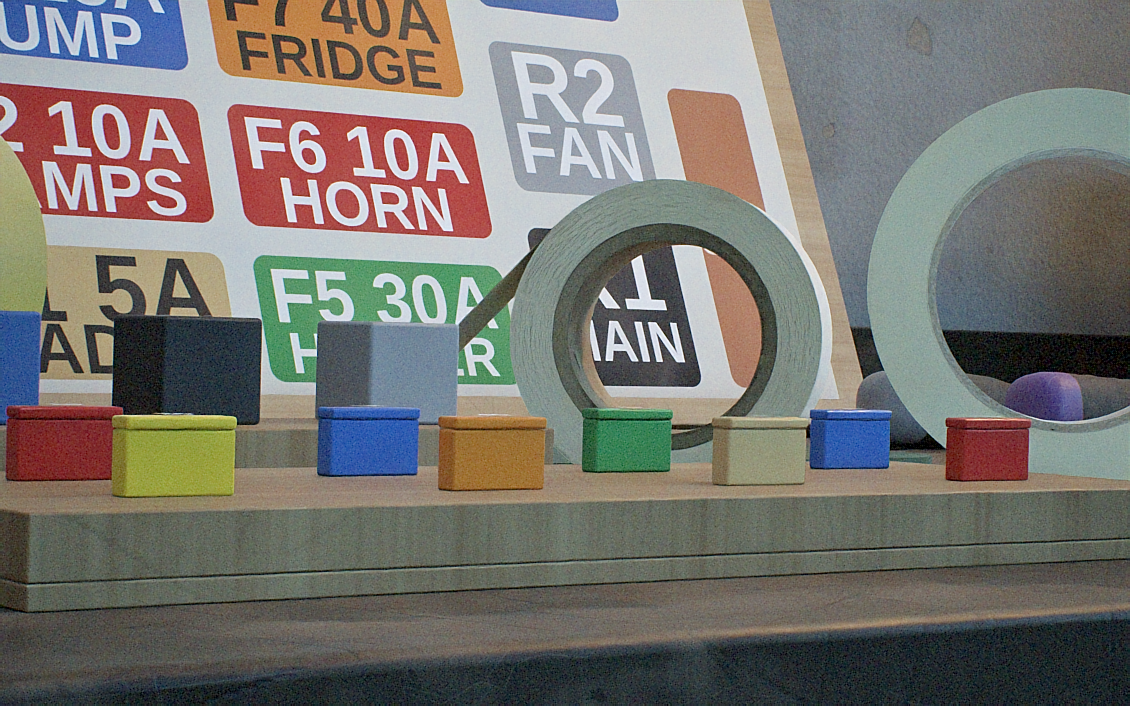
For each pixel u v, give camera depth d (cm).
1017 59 130.4
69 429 40.8
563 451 64.0
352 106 96.5
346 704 30.4
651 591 38.8
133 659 29.3
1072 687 38.4
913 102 125.9
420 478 44.1
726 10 111.1
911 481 47.4
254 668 29.7
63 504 35.4
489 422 41.0
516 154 100.6
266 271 91.3
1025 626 37.7
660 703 33.4
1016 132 69.5
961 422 47.8
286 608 35.1
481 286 97.0
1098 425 69.2
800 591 39.5
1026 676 37.7
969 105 128.3
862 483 46.2
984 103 129.0
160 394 55.1
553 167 101.5
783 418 44.9
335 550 36.7
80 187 87.9
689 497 40.8
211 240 90.3
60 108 88.6
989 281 129.5
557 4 105.1
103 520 34.4
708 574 41.0
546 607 36.1
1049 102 69.3
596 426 47.4
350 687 30.5
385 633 32.5
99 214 88.0
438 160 98.1
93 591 34.3
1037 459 69.4
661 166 105.2
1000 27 129.6
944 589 40.5
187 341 55.4
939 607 37.6
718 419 44.4
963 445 47.8
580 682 32.6
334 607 35.4
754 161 108.6
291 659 30.1
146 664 29.0
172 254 89.1
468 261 97.0
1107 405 90.8
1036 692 37.9
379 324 58.4
